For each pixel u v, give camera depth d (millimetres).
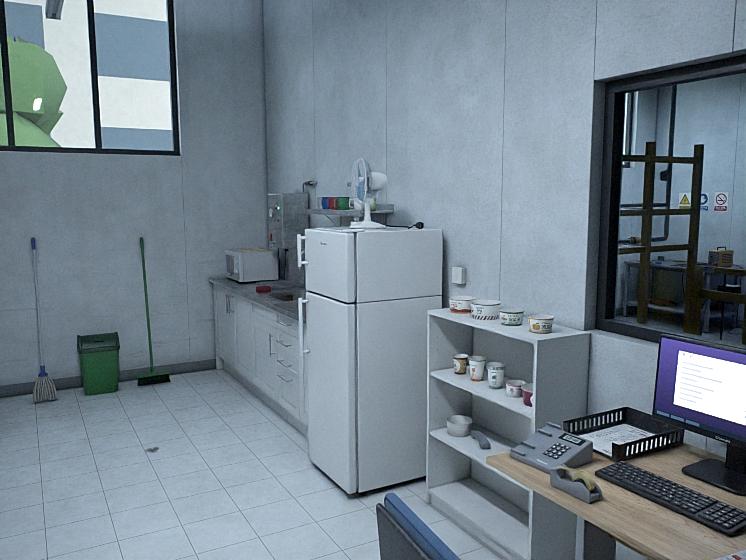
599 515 1765
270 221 5405
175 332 5870
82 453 4090
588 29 2626
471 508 3169
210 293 5987
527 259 3035
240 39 5856
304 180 5331
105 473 3792
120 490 3571
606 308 2739
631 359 2548
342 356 3369
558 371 2655
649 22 2375
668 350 2120
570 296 2811
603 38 2563
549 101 2843
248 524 3195
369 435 3440
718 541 1630
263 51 5972
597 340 2694
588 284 2740
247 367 5221
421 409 3589
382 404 3459
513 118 3055
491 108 3190
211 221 5915
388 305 3406
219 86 5812
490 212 3251
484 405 3365
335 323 3418
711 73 2251
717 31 2150
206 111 5781
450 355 3353
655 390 2162
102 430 4493
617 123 2645
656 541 1631
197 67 5700
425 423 3614
